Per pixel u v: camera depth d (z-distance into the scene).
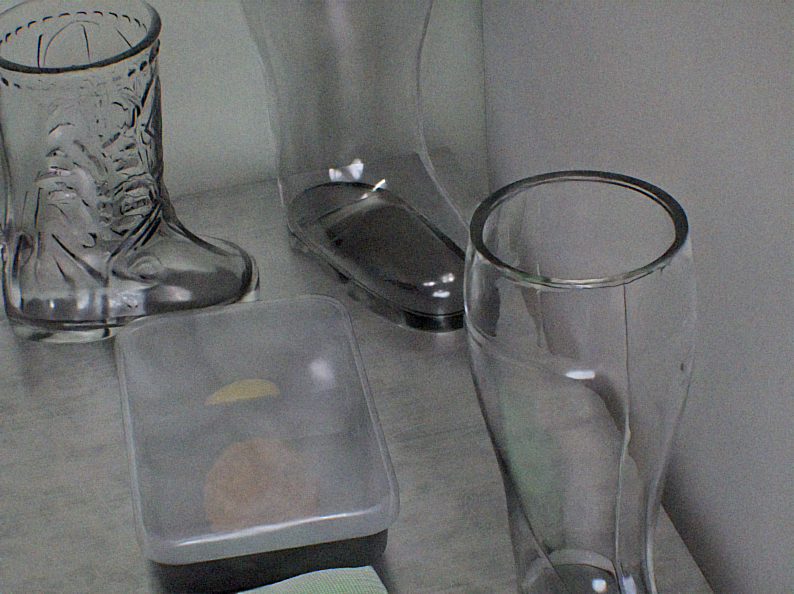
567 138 1.211
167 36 1.301
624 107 1.098
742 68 0.925
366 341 1.214
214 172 1.360
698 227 1.021
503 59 1.315
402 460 1.122
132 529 1.087
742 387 1.004
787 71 0.877
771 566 1.012
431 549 1.061
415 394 1.170
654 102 1.049
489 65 1.351
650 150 1.070
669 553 1.049
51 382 1.198
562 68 1.194
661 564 1.042
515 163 1.335
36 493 1.116
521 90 1.288
